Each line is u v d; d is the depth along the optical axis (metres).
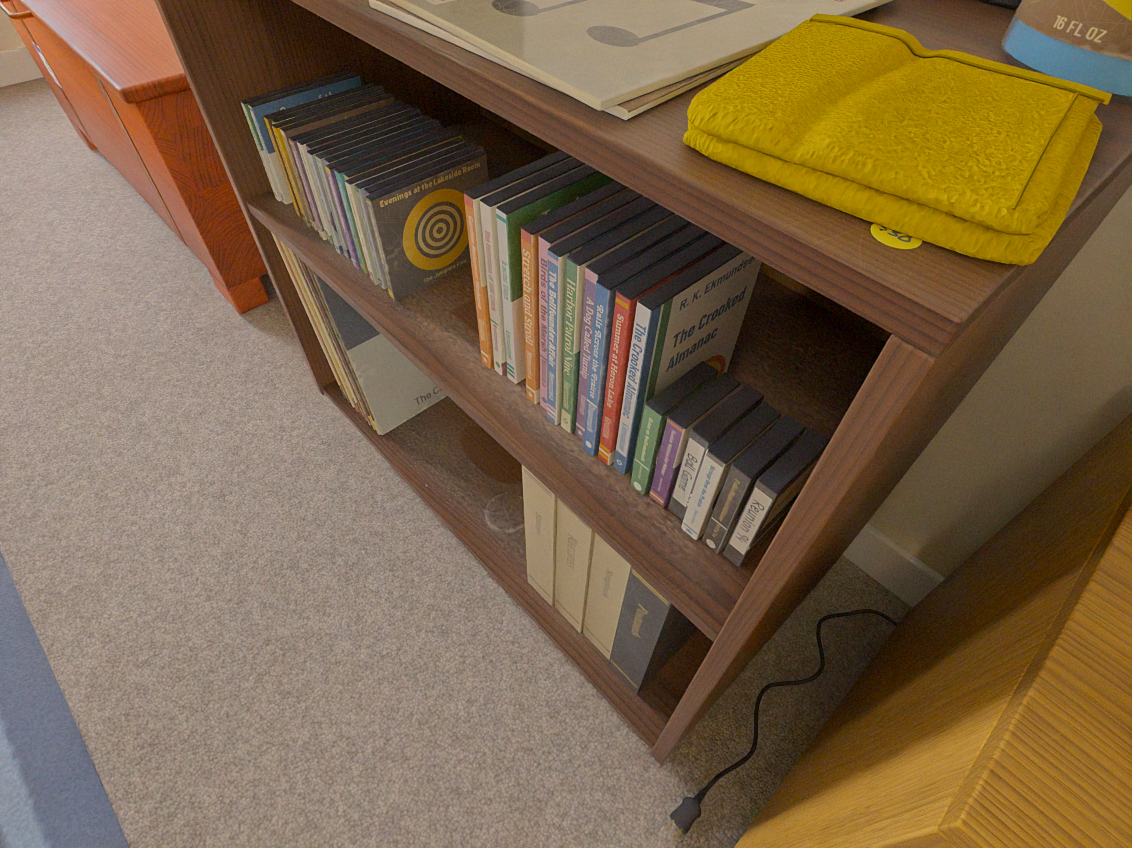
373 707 0.833
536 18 0.344
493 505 0.946
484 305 0.565
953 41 0.368
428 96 0.908
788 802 0.603
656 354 0.448
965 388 0.520
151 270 1.409
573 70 0.301
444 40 0.346
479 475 0.981
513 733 0.817
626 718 0.761
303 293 0.906
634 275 0.428
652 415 0.462
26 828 0.731
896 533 0.905
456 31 0.334
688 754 0.807
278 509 1.022
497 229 0.491
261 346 1.264
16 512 1.005
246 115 0.730
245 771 0.780
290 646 0.881
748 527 0.456
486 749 0.804
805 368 0.644
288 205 0.808
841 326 0.687
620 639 0.711
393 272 0.665
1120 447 0.478
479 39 0.324
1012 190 0.219
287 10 0.721
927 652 0.548
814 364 0.648
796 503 0.314
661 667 0.789
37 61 1.589
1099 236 0.548
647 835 0.750
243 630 0.894
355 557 0.972
